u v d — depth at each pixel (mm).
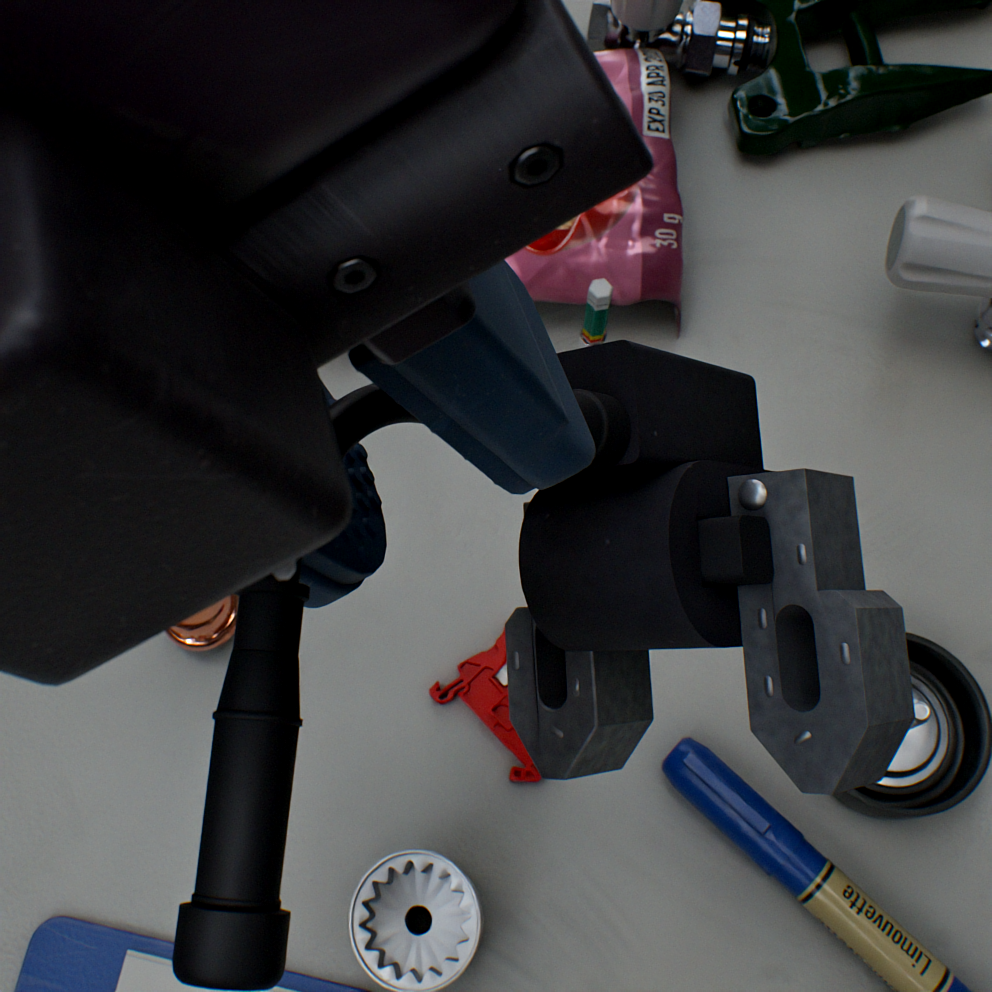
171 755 444
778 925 411
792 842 405
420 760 439
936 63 541
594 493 213
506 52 93
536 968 410
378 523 177
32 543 84
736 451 225
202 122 87
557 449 151
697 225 517
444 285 109
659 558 198
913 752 418
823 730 198
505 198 103
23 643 94
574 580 208
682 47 526
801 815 424
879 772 208
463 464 481
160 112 86
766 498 210
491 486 477
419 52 88
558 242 474
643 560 200
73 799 441
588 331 436
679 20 526
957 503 463
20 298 70
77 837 435
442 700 441
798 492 206
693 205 520
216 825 134
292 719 139
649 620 202
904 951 390
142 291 81
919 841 418
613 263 473
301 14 82
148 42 81
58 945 419
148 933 422
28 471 78
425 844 427
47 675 99
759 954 408
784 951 408
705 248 512
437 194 100
